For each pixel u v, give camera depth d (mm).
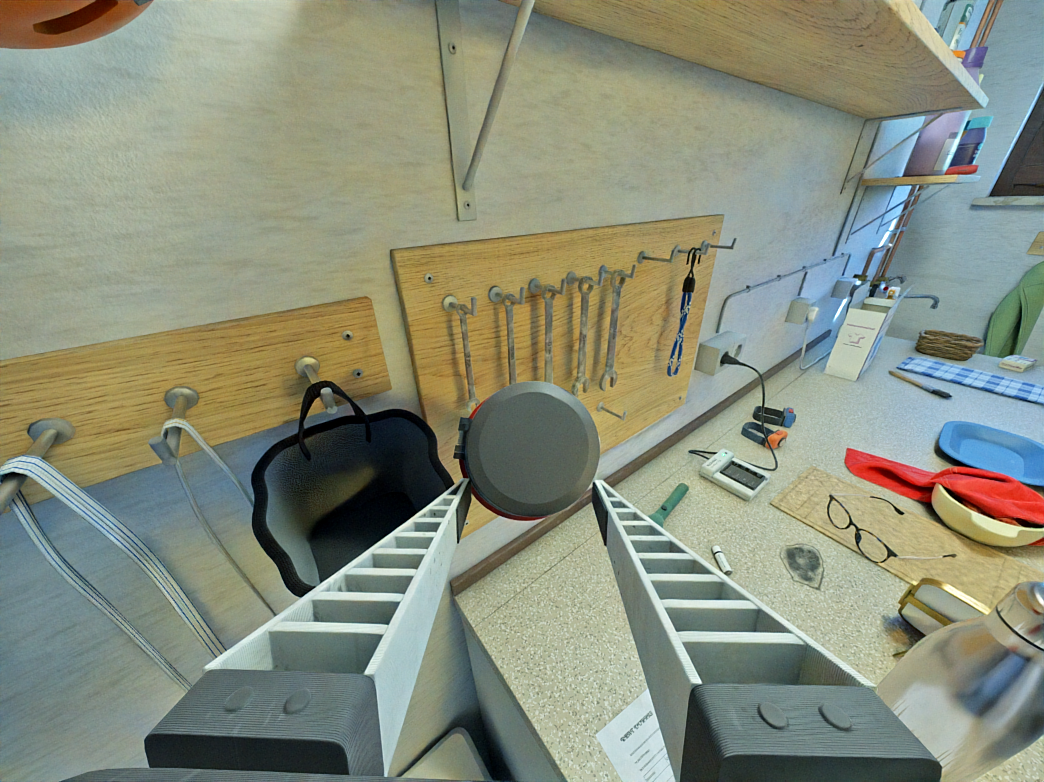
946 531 659
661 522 670
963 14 785
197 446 296
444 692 702
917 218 1735
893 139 1175
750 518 707
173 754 63
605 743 423
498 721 642
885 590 571
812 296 1244
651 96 479
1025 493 620
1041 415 980
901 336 1908
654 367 714
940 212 1673
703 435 953
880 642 506
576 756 414
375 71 292
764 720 64
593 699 461
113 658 328
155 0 215
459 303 397
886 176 1276
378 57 290
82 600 298
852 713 65
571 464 157
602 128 449
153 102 228
